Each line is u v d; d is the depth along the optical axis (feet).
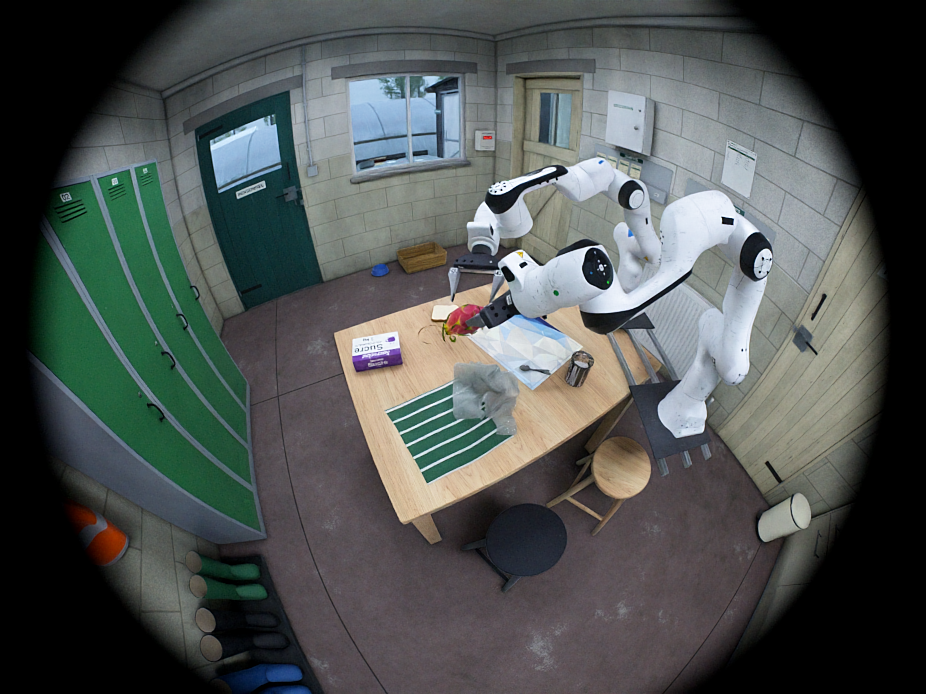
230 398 4.579
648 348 6.087
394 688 1.510
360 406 2.911
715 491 3.584
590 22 3.100
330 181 7.416
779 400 2.822
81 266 0.818
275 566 2.991
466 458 2.496
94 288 1.041
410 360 3.400
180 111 3.071
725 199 1.049
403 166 8.340
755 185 2.407
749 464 3.510
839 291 1.276
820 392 1.772
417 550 3.657
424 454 2.526
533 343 3.585
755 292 1.271
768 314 2.999
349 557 3.444
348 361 3.382
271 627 1.889
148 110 2.008
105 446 0.946
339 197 7.881
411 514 2.093
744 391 3.802
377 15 3.556
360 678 1.576
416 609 2.836
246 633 1.520
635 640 1.770
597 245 1.578
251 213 6.638
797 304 2.245
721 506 3.259
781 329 2.719
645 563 2.974
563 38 4.169
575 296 1.420
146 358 2.038
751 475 3.390
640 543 3.315
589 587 2.908
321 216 7.962
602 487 3.039
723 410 4.412
